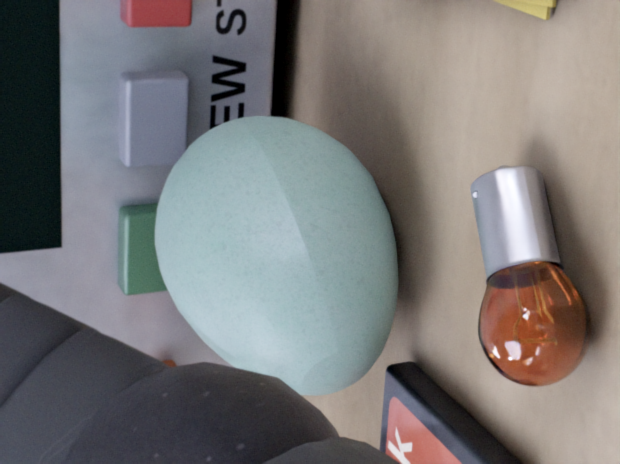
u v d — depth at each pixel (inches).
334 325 11.69
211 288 11.78
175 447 3.24
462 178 11.81
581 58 9.98
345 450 3.30
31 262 14.14
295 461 3.19
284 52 15.28
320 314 11.64
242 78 14.52
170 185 12.38
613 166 9.75
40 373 3.49
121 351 3.56
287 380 11.92
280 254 11.62
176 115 14.01
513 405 11.42
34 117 13.48
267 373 11.93
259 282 11.61
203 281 11.82
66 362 3.51
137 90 13.67
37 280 14.26
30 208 13.86
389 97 12.96
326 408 15.25
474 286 11.82
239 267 11.65
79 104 13.70
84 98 13.70
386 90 13.00
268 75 14.68
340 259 11.79
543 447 11.04
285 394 3.51
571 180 10.26
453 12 11.65
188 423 3.26
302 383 11.91
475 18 11.32
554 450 10.89
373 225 12.23
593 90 9.88
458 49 11.64
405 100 12.66
